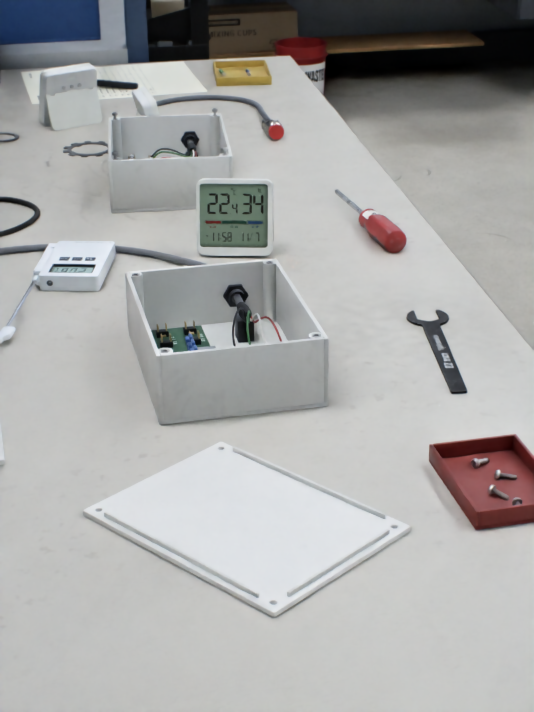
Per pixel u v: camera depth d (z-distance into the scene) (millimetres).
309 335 1219
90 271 1504
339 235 1640
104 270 1515
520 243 4194
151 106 1877
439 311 1425
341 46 5904
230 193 1562
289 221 1686
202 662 911
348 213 1711
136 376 1301
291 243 1617
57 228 1673
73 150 1966
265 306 1395
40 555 1028
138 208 1721
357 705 870
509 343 1359
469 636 933
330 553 1017
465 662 908
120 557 1025
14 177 1856
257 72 2359
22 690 887
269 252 1571
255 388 1217
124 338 1379
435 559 1018
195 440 1187
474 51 6286
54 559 1023
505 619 950
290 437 1190
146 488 1104
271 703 873
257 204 1562
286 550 1021
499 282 3914
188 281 1375
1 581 998
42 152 1959
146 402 1252
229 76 2335
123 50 2456
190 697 879
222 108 2162
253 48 5819
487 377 1291
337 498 1087
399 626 944
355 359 1330
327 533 1042
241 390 1215
